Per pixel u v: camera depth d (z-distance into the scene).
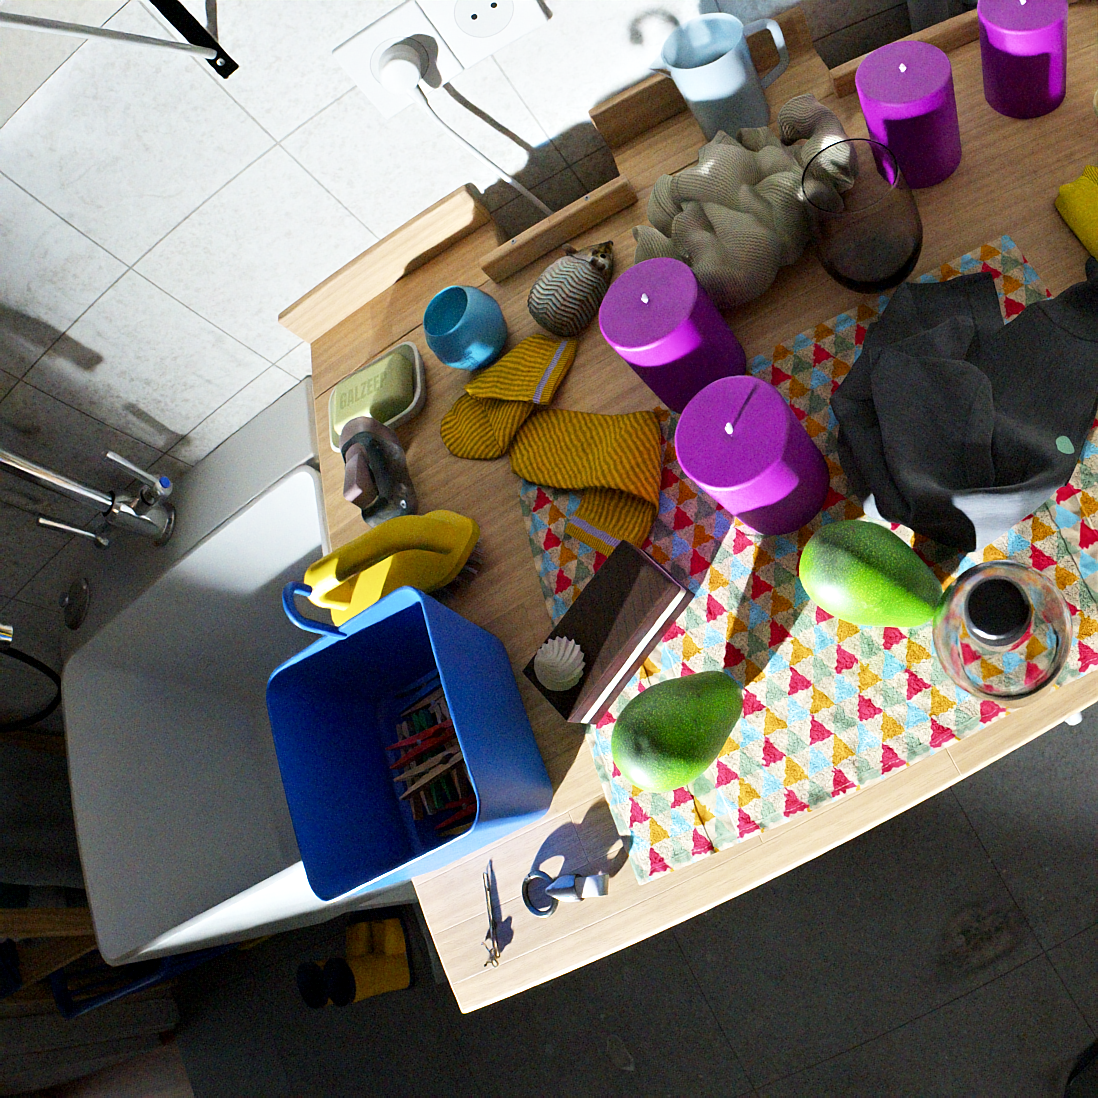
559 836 0.482
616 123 0.683
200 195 0.470
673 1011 1.193
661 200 0.614
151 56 0.362
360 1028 1.153
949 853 1.290
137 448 0.590
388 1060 1.130
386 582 0.519
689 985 1.212
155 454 0.613
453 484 0.585
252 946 1.197
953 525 0.519
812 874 1.285
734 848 0.477
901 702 0.505
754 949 1.237
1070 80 0.699
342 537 0.573
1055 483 0.520
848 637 0.522
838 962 1.225
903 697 0.506
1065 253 0.628
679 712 0.443
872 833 1.309
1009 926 1.238
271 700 0.416
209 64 0.401
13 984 0.649
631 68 0.653
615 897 0.466
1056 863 1.275
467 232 0.679
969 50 0.722
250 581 0.705
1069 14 0.735
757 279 0.597
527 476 0.573
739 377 0.482
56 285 0.415
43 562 0.578
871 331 0.596
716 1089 1.137
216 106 0.428
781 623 0.528
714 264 0.591
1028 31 0.589
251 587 0.712
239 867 0.707
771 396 0.476
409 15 0.480
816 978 1.215
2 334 0.397
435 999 1.188
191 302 0.532
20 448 0.475
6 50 0.272
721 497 0.471
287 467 0.649
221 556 0.651
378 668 0.485
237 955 1.193
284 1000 1.162
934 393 0.545
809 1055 1.162
